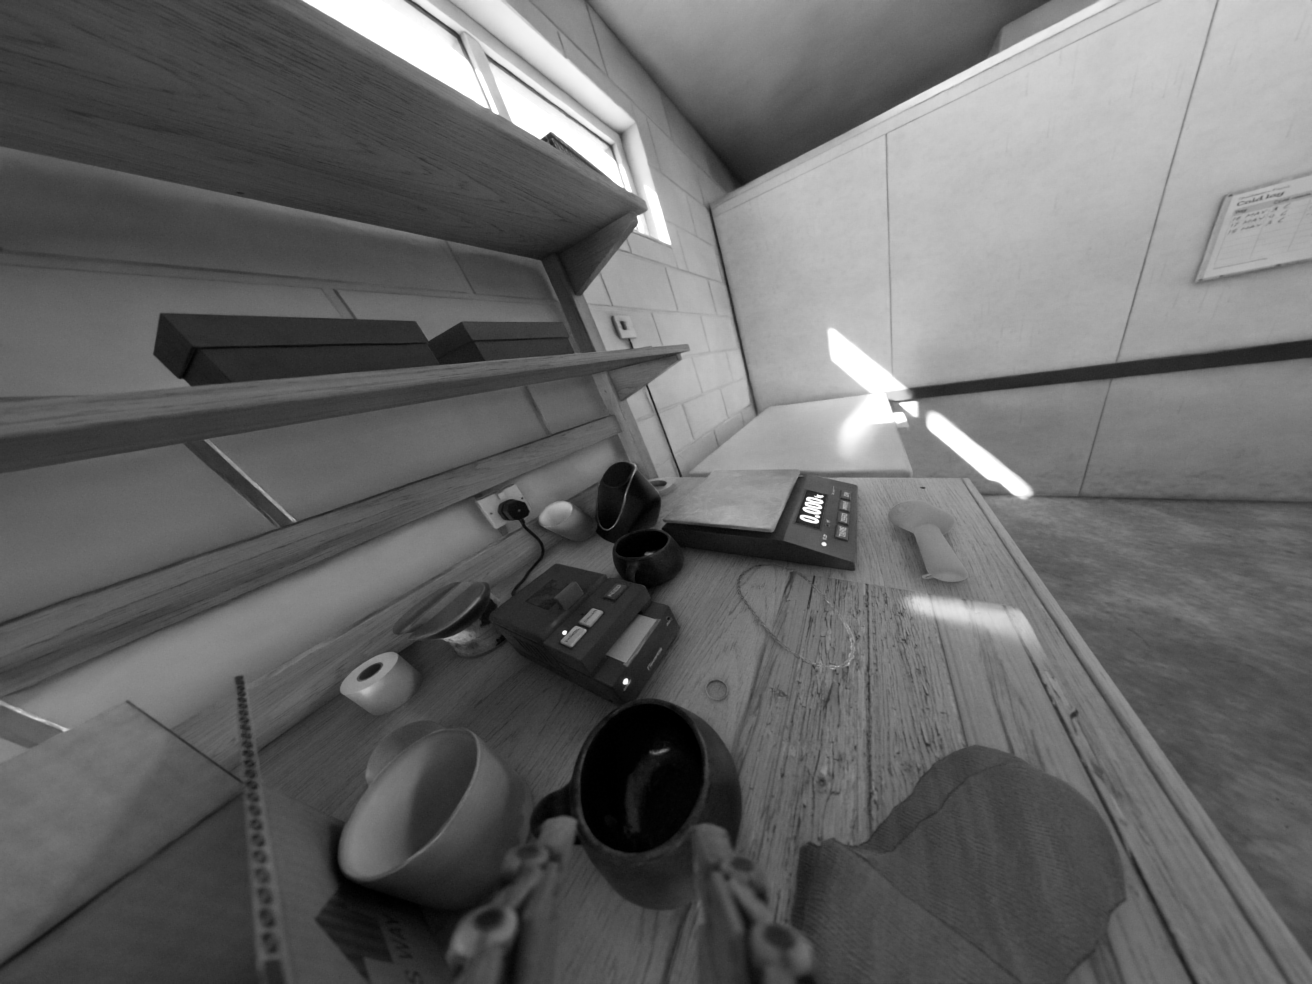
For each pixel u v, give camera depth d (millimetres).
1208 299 1098
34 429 148
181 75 245
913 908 156
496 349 413
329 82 272
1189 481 1355
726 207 1573
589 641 304
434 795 247
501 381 423
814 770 235
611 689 286
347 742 338
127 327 323
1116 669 844
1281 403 1145
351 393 240
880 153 1255
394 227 485
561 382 778
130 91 248
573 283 719
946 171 1205
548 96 903
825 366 1755
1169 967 144
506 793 228
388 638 447
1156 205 1048
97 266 314
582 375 771
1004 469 1634
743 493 582
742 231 1596
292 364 262
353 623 429
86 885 155
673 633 371
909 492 588
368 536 433
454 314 582
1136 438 1358
